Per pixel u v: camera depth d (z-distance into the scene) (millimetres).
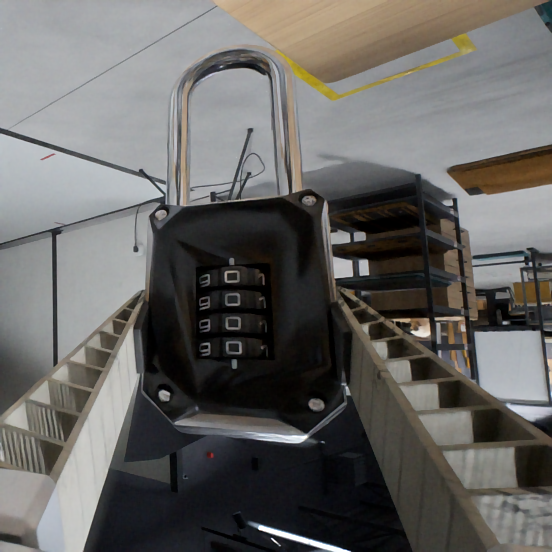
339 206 3892
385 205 3352
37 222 4381
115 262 4057
